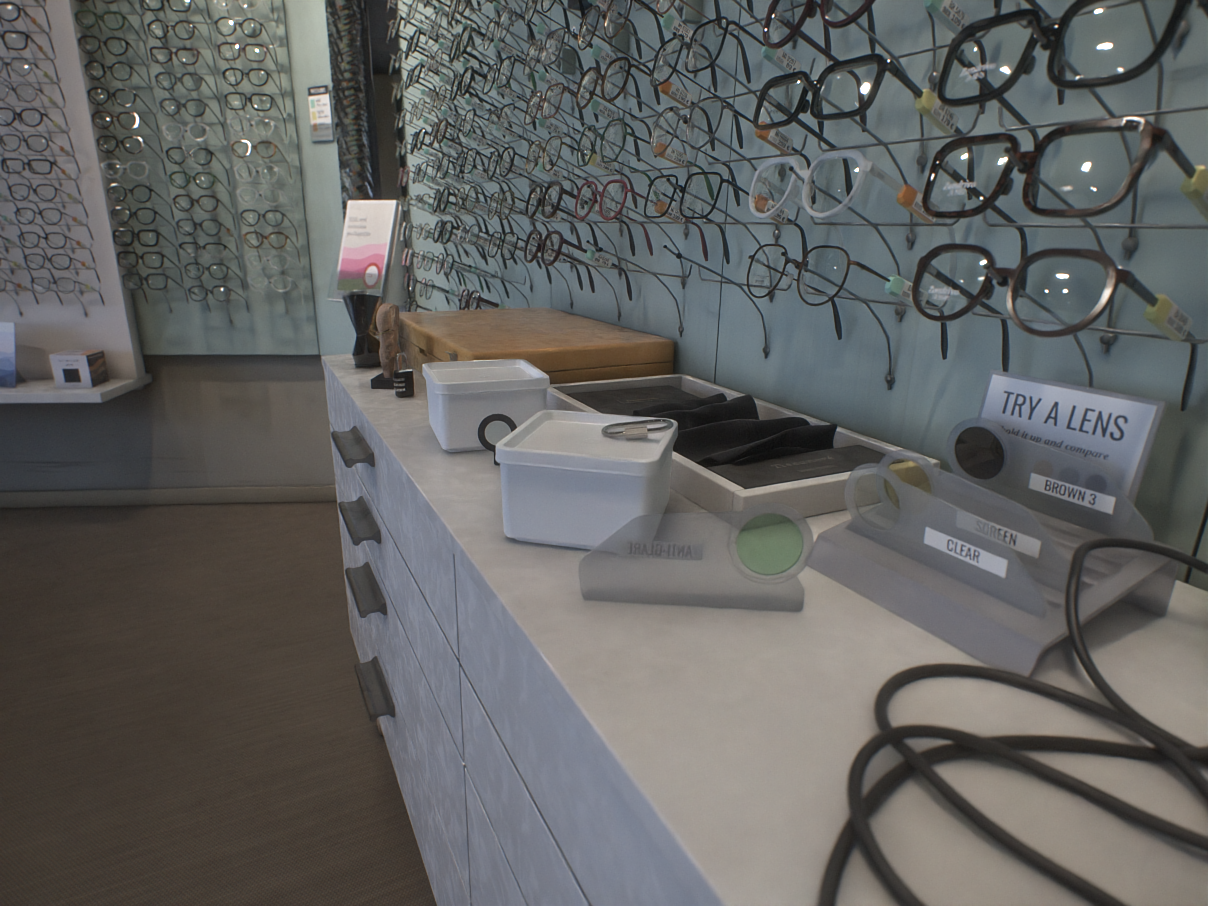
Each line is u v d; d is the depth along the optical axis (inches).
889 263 26.19
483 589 18.56
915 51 22.11
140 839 46.62
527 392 28.35
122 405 96.79
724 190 34.18
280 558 85.74
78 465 98.63
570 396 34.28
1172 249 18.32
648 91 38.98
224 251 85.76
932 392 25.22
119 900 42.44
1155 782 11.89
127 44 78.50
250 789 50.89
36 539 89.50
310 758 53.94
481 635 19.62
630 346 37.95
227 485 101.63
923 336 25.27
